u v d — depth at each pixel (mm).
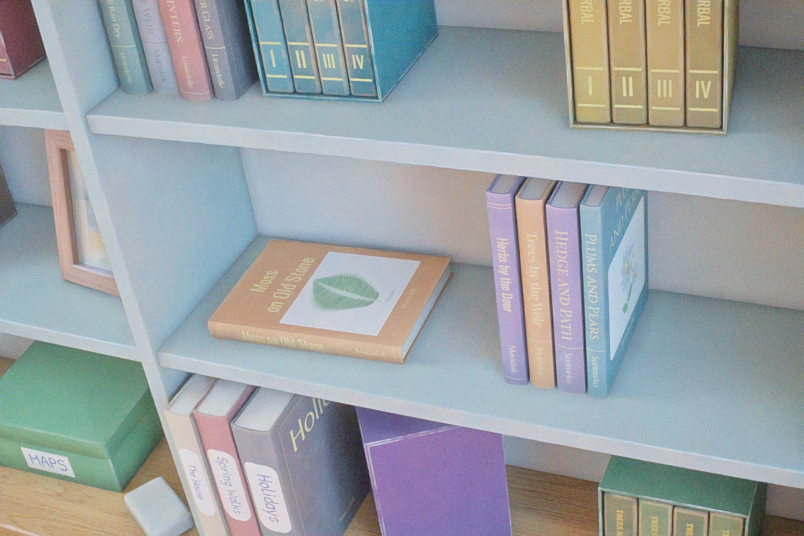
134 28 1168
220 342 1359
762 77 1065
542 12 1196
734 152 961
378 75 1097
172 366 1363
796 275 1249
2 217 1648
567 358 1184
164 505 1576
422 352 1297
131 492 1605
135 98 1200
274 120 1114
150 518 1559
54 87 1255
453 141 1035
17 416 1659
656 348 1251
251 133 1109
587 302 1135
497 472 1401
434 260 1398
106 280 1456
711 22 933
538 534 1491
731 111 1019
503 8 1211
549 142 1012
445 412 1220
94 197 1242
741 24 1115
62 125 1208
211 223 1434
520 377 1224
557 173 997
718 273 1290
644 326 1284
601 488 1285
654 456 1137
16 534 1618
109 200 1244
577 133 1019
